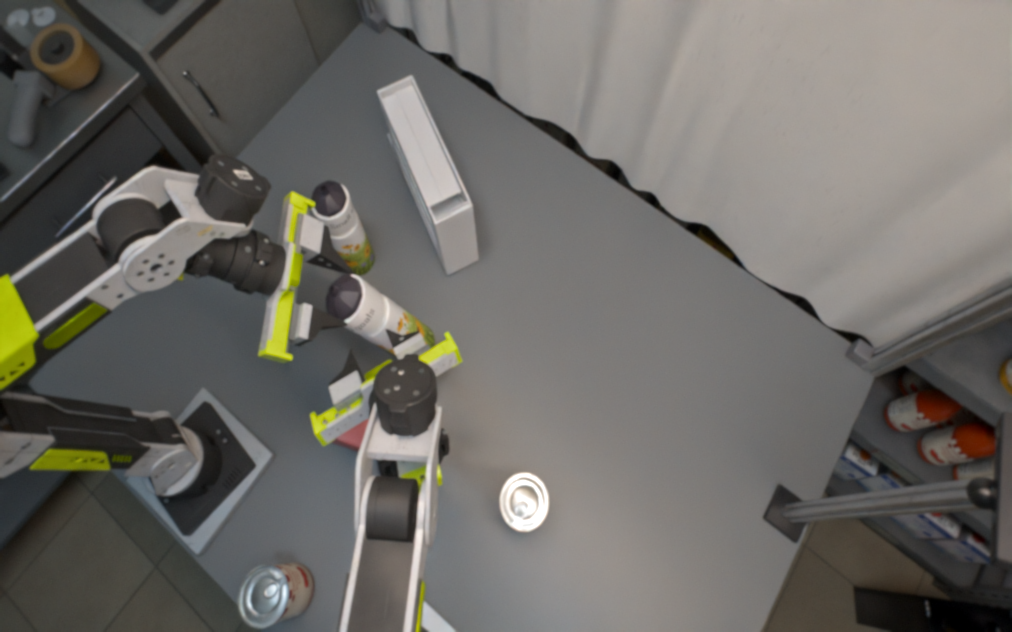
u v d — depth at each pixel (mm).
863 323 942
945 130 622
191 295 1011
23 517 1549
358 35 1197
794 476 904
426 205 864
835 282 921
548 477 907
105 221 497
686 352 970
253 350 978
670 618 841
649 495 897
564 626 839
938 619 1358
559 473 909
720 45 739
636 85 902
